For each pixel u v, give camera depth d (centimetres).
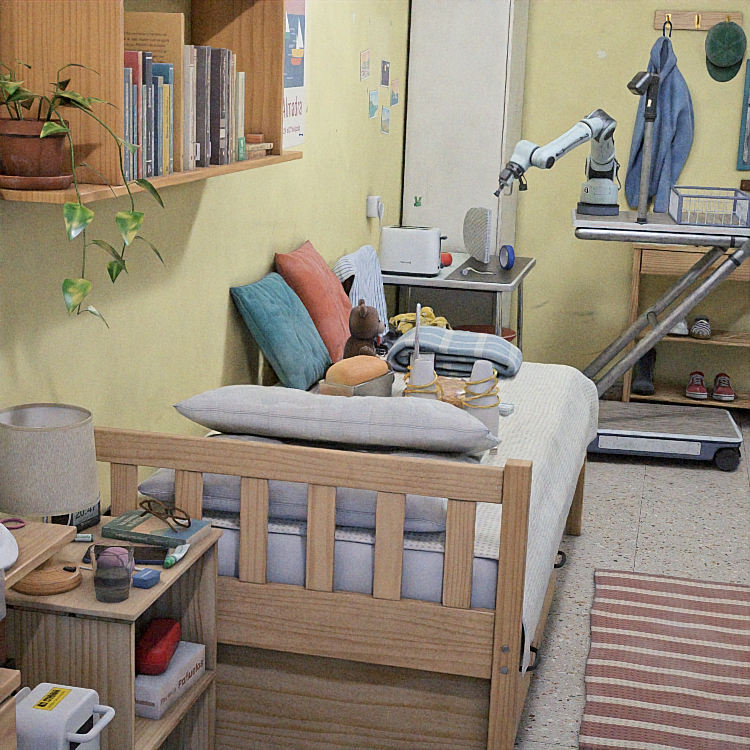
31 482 225.5
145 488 282.2
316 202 463.6
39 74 240.7
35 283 264.6
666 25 610.9
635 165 625.4
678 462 551.9
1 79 228.6
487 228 560.6
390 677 277.6
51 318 272.7
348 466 266.5
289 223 433.6
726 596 408.9
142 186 230.3
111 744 233.6
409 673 276.5
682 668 358.7
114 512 280.6
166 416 340.8
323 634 275.3
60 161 232.0
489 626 266.8
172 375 342.4
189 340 352.4
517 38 592.5
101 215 292.0
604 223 527.1
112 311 302.2
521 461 260.3
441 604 269.6
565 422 390.5
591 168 546.2
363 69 512.3
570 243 643.0
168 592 272.9
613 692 342.3
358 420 295.1
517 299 589.4
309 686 282.2
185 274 345.3
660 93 609.0
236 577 280.9
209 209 358.7
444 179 594.7
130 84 247.4
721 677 354.3
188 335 351.3
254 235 398.8
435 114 589.7
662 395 620.9
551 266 647.3
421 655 271.4
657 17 611.3
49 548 211.6
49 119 232.5
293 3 416.3
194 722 277.8
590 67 624.1
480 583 269.2
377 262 506.5
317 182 462.6
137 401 321.1
